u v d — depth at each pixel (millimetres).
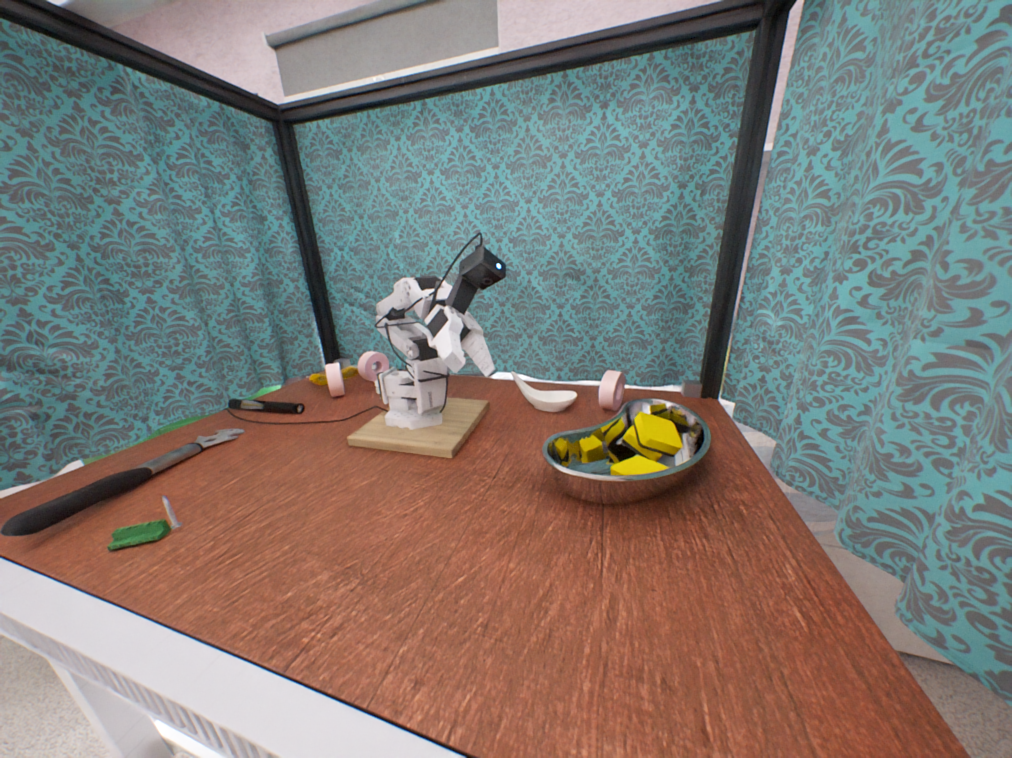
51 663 469
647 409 512
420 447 482
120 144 525
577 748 192
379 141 718
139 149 540
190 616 274
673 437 434
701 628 249
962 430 236
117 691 263
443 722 204
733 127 544
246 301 729
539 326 730
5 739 760
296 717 212
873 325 308
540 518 359
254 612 274
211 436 555
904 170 278
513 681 223
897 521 275
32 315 458
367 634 254
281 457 495
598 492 355
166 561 326
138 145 539
